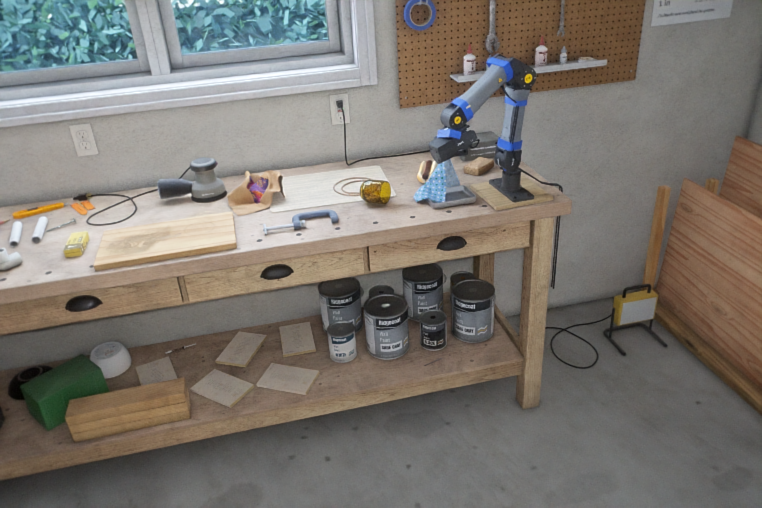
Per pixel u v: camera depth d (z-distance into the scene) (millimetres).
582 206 2878
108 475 2326
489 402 2551
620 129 2741
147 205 2214
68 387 2208
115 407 2113
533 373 2428
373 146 2518
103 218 2138
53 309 1878
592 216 2915
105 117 2240
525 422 2443
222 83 2269
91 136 2254
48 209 2213
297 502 2172
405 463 2297
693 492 2117
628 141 2777
